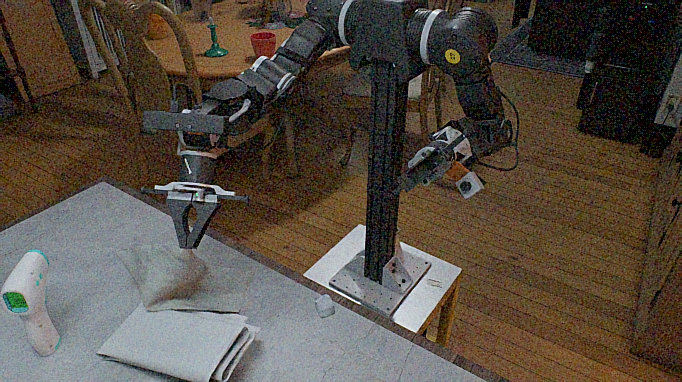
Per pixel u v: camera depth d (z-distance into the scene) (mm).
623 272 2052
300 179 2658
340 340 797
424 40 891
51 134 3098
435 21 883
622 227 2309
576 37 4146
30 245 995
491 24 877
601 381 1615
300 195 2528
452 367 755
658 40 2748
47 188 2577
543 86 3801
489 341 1751
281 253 2147
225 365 684
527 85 3818
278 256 2131
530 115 3354
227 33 2368
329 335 806
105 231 1034
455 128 875
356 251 1454
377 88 1041
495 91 955
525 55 4406
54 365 756
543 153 2907
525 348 1726
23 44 3432
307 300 871
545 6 4144
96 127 3183
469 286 1981
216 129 713
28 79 3496
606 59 2903
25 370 748
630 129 2942
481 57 856
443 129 846
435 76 2732
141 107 3450
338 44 1045
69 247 990
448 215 2386
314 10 1002
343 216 2376
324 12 992
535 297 1931
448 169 789
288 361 763
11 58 3384
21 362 760
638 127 3203
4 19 3022
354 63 1005
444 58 894
